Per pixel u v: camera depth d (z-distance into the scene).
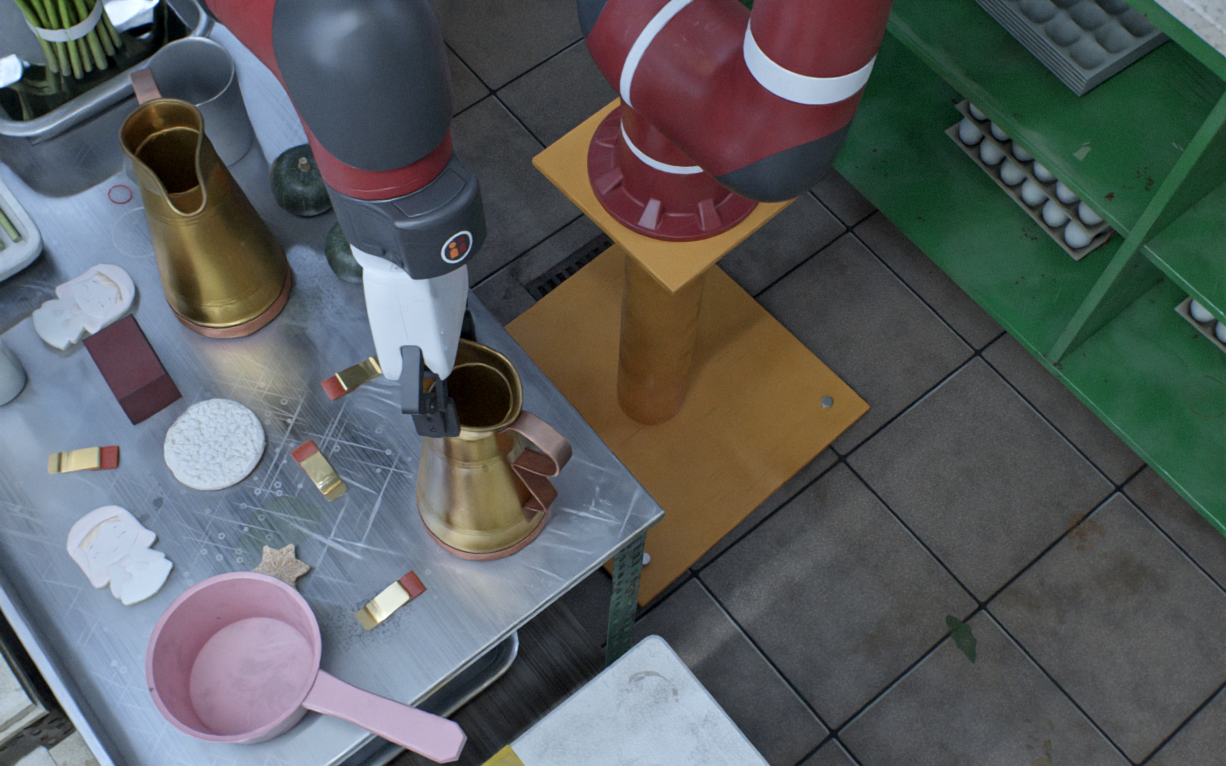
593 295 2.205
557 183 1.572
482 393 1.121
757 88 1.106
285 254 1.335
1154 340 2.094
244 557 1.194
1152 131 1.874
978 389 2.160
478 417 1.186
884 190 2.210
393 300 0.876
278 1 0.754
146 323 1.298
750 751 1.394
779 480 2.065
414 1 0.753
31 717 1.323
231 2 0.795
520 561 1.198
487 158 2.342
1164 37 1.903
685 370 1.982
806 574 2.015
